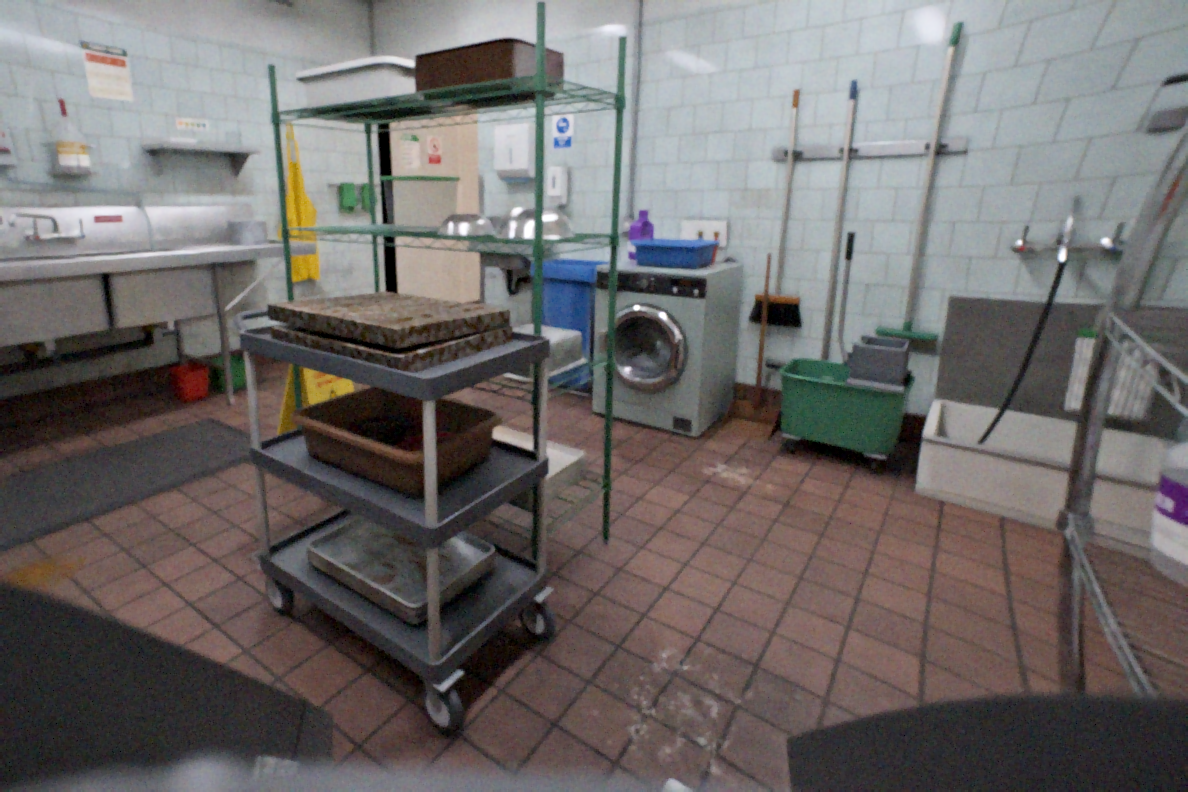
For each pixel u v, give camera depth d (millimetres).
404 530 1350
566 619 1805
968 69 2715
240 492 2583
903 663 1659
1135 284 1162
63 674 52
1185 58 2466
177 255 3244
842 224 3087
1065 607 1298
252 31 4157
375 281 2731
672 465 2810
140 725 62
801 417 2853
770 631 1756
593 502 2474
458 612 1567
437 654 1374
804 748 101
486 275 4590
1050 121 2608
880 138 2932
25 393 3419
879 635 1750
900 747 76
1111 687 1707
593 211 3938
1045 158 2626
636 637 1733
